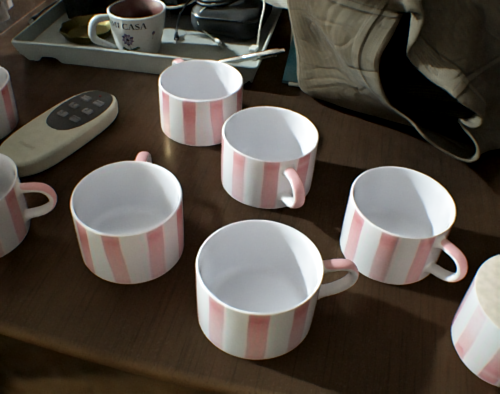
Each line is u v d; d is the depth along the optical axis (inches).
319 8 21.86
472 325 15.62
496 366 15.20
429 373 16.05
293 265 17.98
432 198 19.73
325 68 25.29
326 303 18.02
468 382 15.81
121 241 16.78
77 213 18.25
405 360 16.40
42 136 22.99
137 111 26.13
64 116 24.14
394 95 26.66
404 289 18.58
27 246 19.22
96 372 17.43
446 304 18.13
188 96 26.40
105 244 16.93
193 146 24.19
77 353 16.24
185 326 17.07
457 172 23.76
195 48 30.29
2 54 30.40
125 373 16.94
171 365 15.97
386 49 24.66
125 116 25.77
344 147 24.69
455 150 23.63
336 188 22.50
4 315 16.87
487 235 20.78
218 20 30.01
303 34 24.91
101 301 17.60
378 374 16.01
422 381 15.84
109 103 25.11
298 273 17.93
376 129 25.95
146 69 28.78
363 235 18.09
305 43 25.21
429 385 15.73
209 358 16.23
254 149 23.71
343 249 19.62
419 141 25.41
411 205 20.64
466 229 20.99
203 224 20.56
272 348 15.90
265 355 16.11
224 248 17.67
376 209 21.12
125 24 27.17
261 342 15.58
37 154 22.03
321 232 20.53
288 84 28.57
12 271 18.29
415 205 20.52
